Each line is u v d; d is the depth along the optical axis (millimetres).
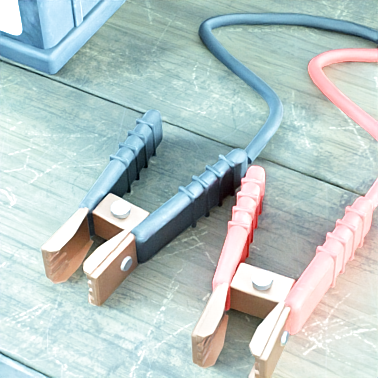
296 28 550
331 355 417
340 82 522
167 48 542
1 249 458
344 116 506
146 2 567
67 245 444
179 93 520
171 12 561
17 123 509
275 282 421
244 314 432
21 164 491
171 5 565
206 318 406
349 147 492
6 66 536
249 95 517
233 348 421
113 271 432
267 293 417
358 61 531
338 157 488
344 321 428
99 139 500
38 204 474
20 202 475
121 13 562
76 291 442
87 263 425
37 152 496
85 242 456
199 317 409
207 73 529
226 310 430
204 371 414
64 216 469
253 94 518
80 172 486
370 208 445
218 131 502
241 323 429
